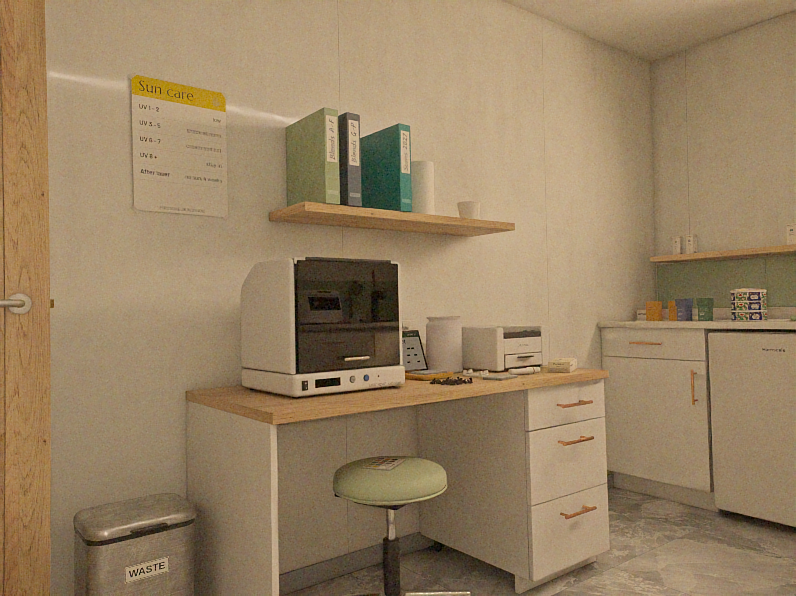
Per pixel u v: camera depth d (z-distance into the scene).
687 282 3.612
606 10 3.121
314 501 2.288
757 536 2.667
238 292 2.131
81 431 1.825
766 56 3.292
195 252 2.044
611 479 3.402
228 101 2.131
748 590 2.171
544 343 2.517
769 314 3.262
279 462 2.206
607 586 2.209
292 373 1.745
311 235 2.313
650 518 2.901
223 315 2.096
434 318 2.381
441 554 2.516
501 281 2.936
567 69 3.292
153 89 1.975
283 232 2.243
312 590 2.220
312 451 2.289
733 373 2.841
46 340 1.586
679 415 3.054
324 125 2.044
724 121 3.455
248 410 1.631
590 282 3.363
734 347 2.837
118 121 1.913
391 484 1.721
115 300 1.891
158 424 1.957
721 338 2.881
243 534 1.660
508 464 2.195
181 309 2.011
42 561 1.569
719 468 2.893
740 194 3.389
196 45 2.070
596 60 3.453
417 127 2.646
